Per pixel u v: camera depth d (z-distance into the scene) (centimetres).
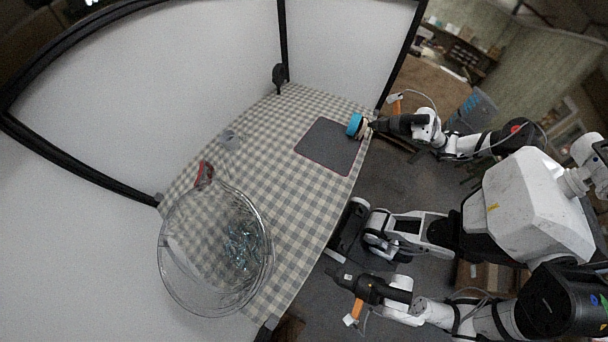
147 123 37.5
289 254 43.9
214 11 34.6
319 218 50.6
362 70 70.1
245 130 76.3
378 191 134.0
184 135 56.4
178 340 11.5
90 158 20.2
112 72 18.3
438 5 86.7
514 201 9.7
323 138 71.3
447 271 80.5
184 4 24.2
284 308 33.7
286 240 46.5
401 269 91.4
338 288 89.2
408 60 77.2
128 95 26.5
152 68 29.6
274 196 55.6
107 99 20.4
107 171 27.2
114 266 13.4
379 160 154.6
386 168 148.5
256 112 85.1
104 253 13.0
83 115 14.8
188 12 27.4
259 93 90.5
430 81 77.4
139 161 39.4
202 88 53.2
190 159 65.6
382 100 75.3
